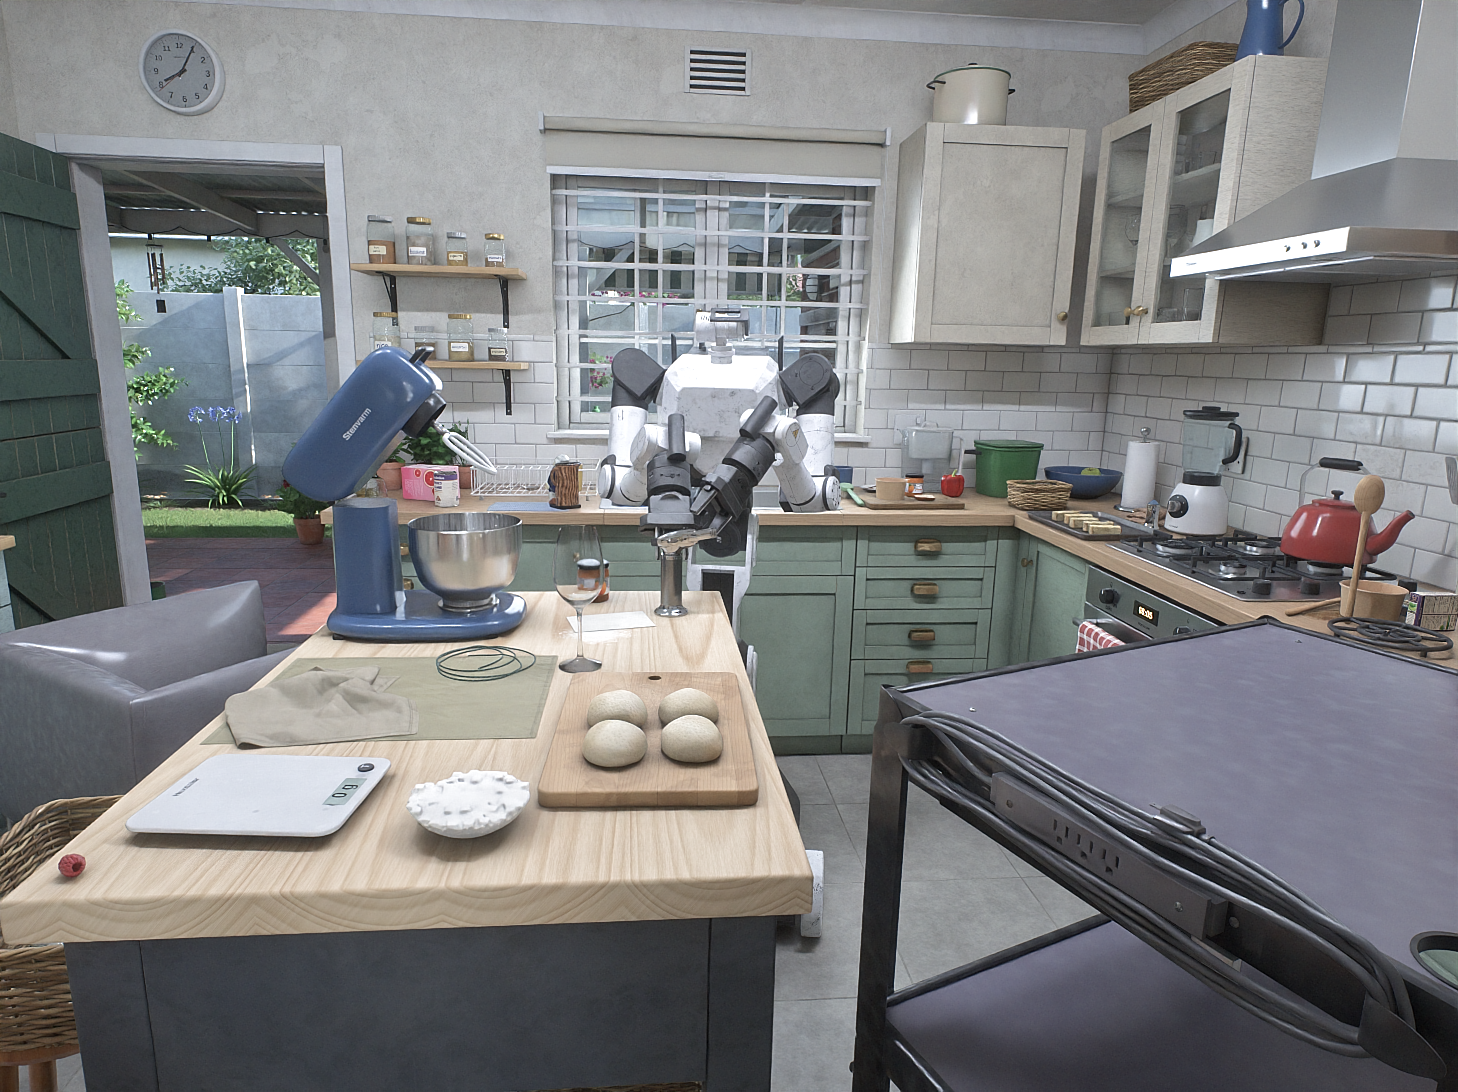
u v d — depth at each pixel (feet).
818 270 11.020
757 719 4.022
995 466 10.702
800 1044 5.980
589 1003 2.954
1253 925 1.883
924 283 9.986
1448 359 6.672
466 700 4.164
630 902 2.780
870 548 9.714
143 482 26.755
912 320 10.128
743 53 10.278
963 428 11.441
